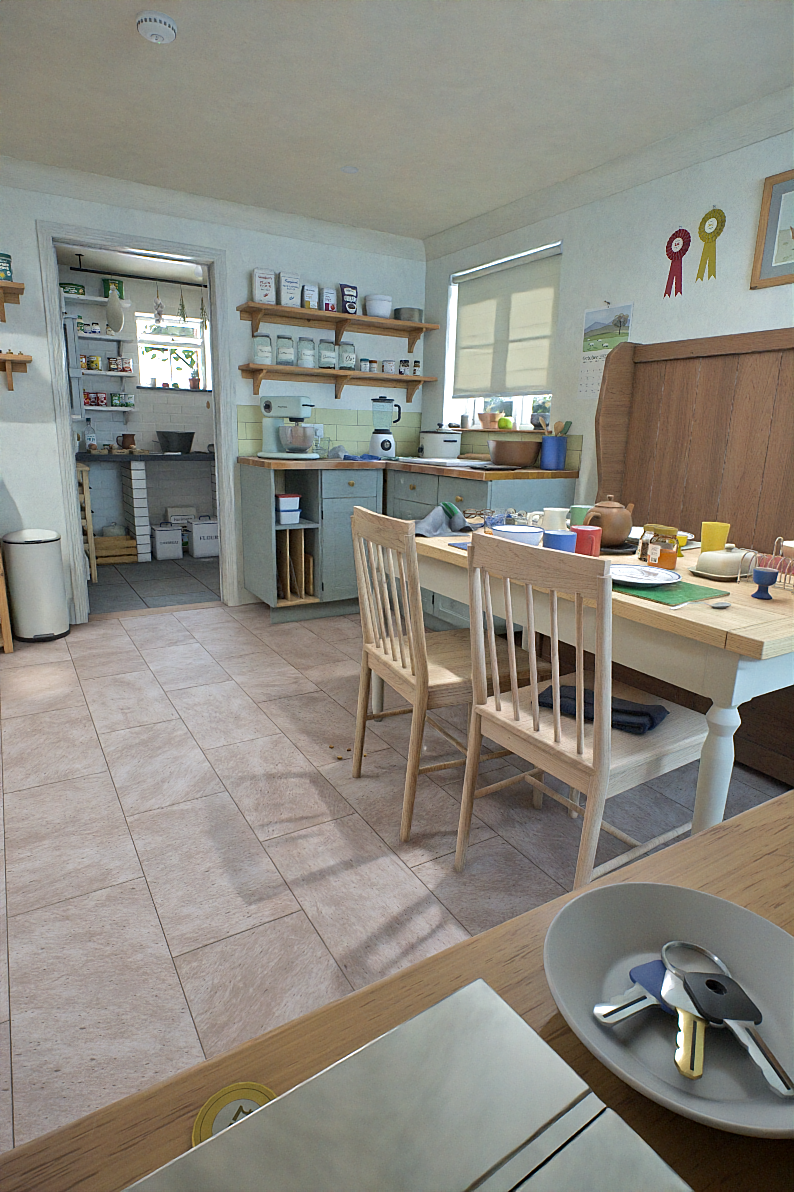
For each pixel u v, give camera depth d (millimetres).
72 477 3508
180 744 2321
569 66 2155
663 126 2554
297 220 3778
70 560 3585
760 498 2509
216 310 3704
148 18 1926
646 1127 212
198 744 2326
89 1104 1088
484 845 1798
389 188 3284
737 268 2557
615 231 3021
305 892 1598
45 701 2648
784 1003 246
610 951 270
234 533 4024
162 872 1656
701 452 2699
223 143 2811
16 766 2145
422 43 2048
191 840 1786
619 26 1937
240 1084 220
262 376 3806
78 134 2760
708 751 1288
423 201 3457
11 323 3233
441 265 4169
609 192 3021
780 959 258
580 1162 118
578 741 1350
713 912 279
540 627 1689
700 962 269
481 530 2325
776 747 2128
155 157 2977
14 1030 1216
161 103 2474
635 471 2988
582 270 3208
